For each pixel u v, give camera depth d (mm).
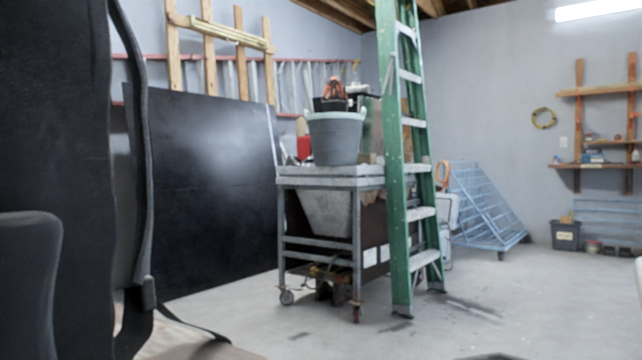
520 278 3347
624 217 4314
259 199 3666
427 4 5063
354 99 2804
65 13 303
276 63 4575
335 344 2158
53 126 298
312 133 2461
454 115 5287
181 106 3186
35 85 288
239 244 3403
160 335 478
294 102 4620
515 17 4835
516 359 192
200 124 3299
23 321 261
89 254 324
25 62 285
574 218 4523
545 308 2662
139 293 366
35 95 288
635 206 4258
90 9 319
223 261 3249
